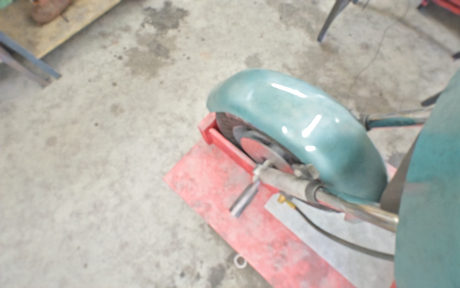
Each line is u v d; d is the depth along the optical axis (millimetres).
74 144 1299
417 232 132
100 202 1184
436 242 118
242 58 1510
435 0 1501
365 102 1389
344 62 1495
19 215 1163
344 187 321
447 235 112
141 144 1297
